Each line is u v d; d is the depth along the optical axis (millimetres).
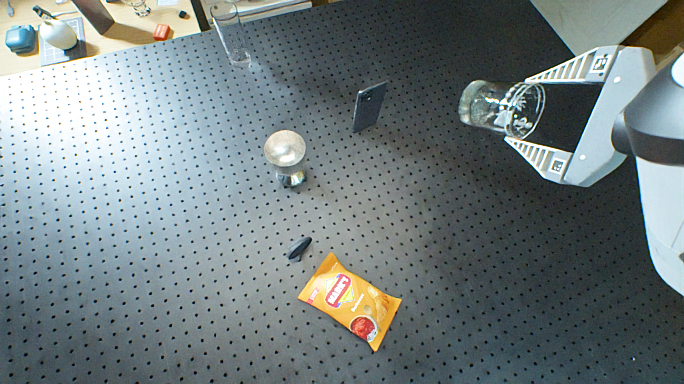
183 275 626
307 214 691
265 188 706
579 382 609
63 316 585
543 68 899
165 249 642
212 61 823
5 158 687
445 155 771
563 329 642
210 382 564
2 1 1006
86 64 791
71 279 609
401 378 589
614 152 320
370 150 761
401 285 650
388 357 600
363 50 875
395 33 907
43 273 609
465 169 761
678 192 166
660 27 1934
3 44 946
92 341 574
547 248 703
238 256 648
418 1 962
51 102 745
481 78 869
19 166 683
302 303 624
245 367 577
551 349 627
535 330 637
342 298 588
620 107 316
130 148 717
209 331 594
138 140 726
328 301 590
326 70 840
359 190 721
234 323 602
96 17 944
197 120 756
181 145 729
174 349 579
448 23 937
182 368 569
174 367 569
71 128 725
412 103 821
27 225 639
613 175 786
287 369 580
